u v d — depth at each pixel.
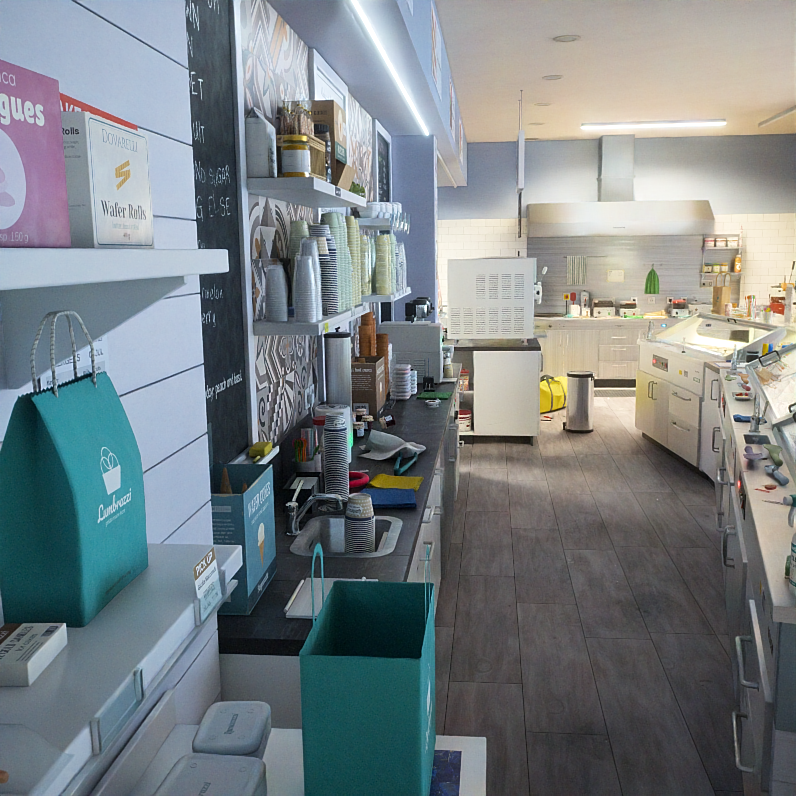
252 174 2.658
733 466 4.198
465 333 7.912
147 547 1.047
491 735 3.191
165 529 1.620
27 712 0.715
